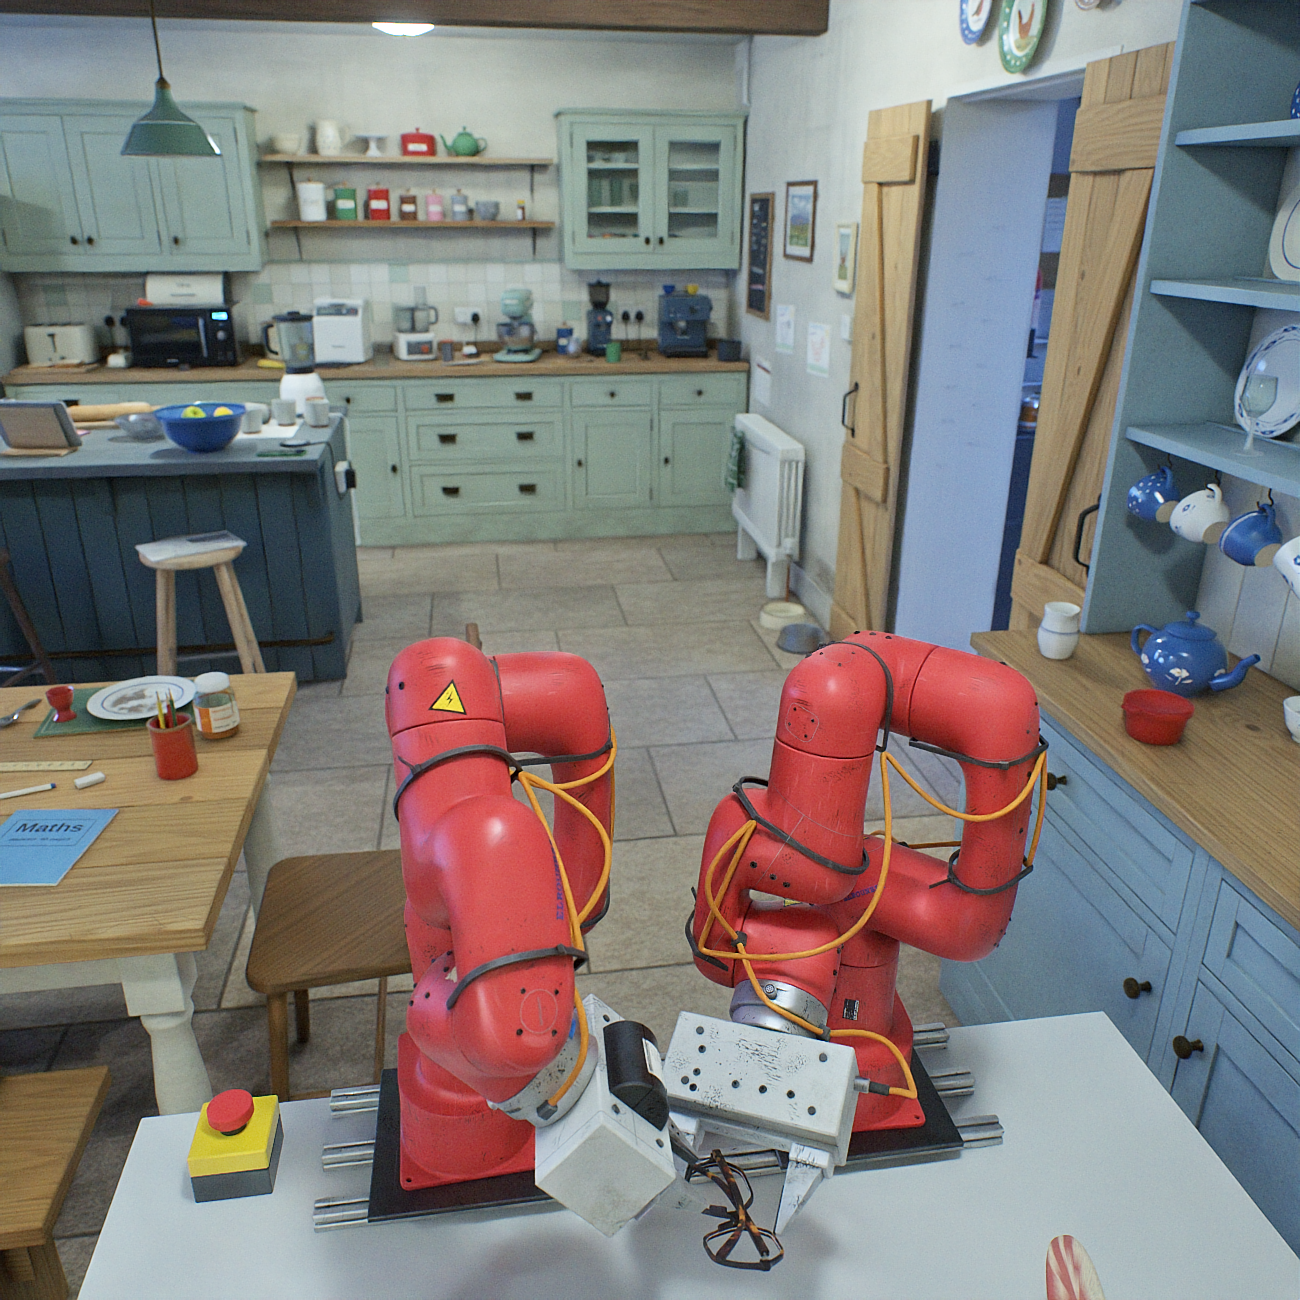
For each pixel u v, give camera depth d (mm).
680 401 5690
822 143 4371
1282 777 1640
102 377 5181
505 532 5808
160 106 3448
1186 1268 928
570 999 675
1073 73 2627
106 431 3874
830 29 4206
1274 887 1375
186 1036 1650
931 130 3356
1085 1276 916
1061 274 2543
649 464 5789
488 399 5532
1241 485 2046
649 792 3341
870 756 840
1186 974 1579
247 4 3900
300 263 5687
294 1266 926
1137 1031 1711
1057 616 2033
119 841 1699
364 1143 1024
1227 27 1794
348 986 2507
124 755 1964
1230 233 1925
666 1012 2431
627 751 3592
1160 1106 1095
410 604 4900
